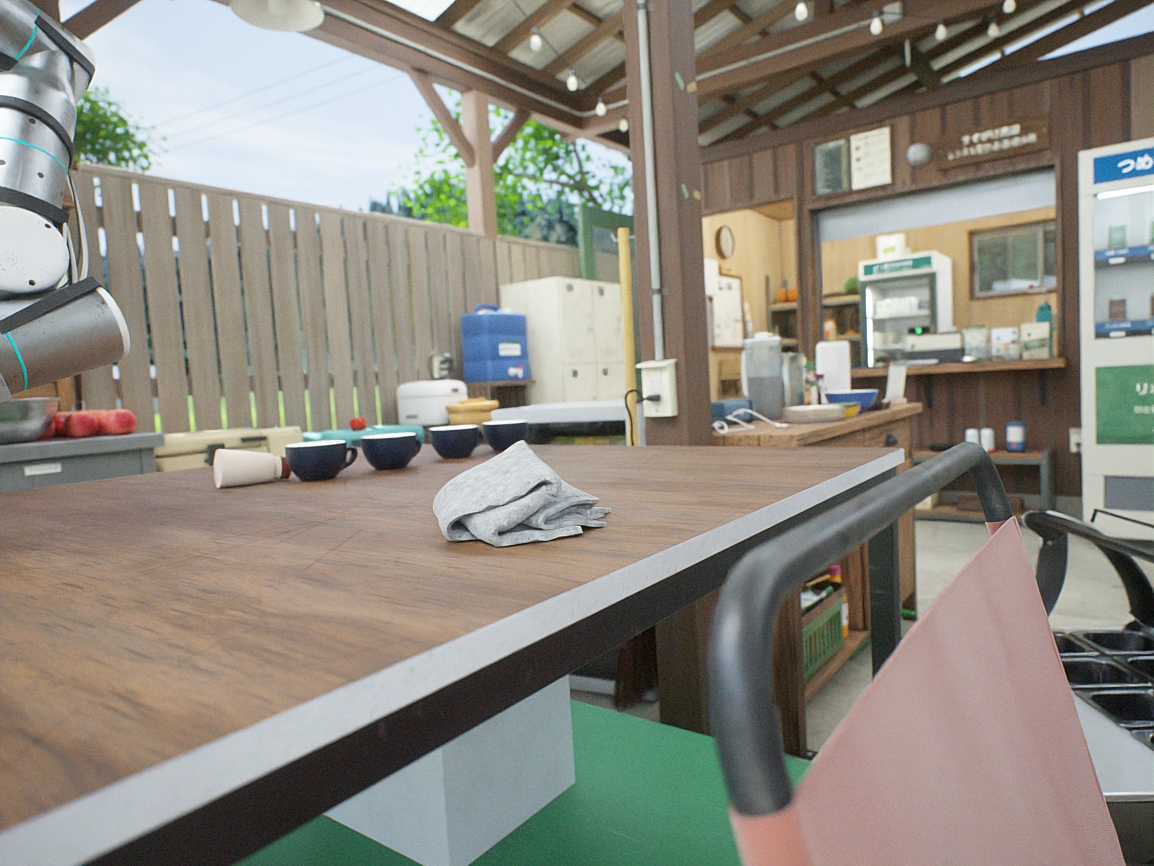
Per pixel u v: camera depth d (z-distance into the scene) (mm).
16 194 911
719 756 250
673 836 1129
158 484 1281
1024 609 608
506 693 451
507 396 4183
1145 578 1866
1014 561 618
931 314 6023
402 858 1114
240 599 510
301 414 3289
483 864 1089
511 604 462
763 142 4938
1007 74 4078
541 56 4755
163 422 2826
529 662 468
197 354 2929
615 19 4417
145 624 464
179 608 496
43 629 466
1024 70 4030
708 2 4537
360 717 354
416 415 3495
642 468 1112
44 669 394
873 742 314
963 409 4380
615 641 545
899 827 316
